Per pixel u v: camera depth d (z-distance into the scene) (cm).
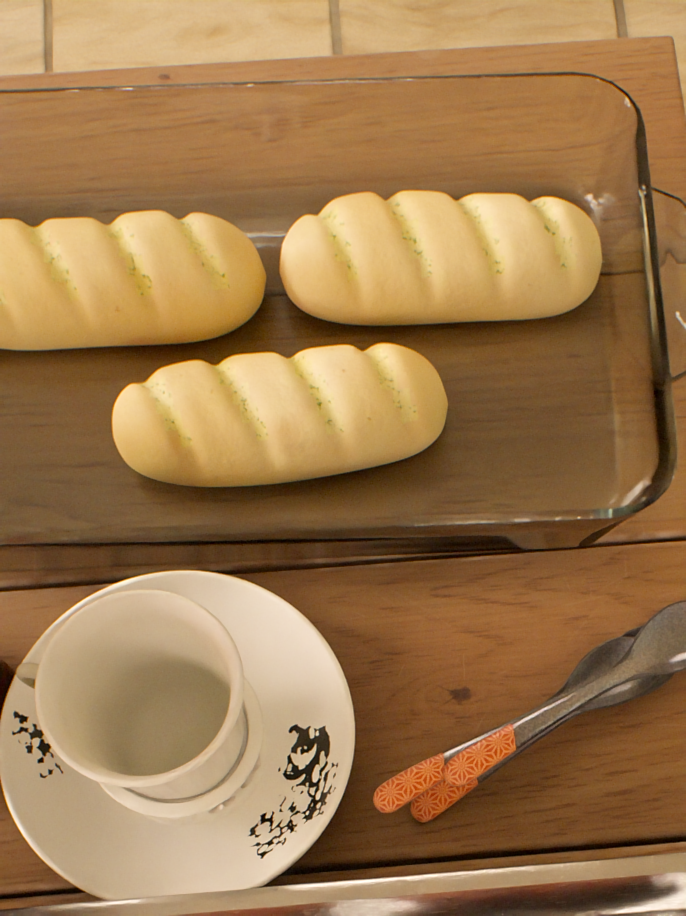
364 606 50.3
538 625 50.2
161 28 149.0
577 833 48.2
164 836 47.2
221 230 49.3
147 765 46.5
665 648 48.4
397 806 45.8
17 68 147.3
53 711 40.3
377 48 148.8
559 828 48.3
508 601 50.5
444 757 46.2
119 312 49.8
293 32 149.2
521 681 49.7
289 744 48.0
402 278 49.8
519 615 50.3
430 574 50.7
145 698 46.6
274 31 149.2
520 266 49.7
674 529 51.3
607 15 150.5
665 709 49.5
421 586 50.6
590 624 50.3
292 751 47.9
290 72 56.5
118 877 45.6
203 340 52.2
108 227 49.3
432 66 56.7
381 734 49.0
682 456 52.1
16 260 48.4
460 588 50.6
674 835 48.4
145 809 44.4
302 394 47.2
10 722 45.9
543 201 50.2
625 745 49.1
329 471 50.0
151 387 47.9
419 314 51.5
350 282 50.0
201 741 47.0
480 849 48.0
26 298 49.0
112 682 44.4
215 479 49.7
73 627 40.7
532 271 50.0
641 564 51.0
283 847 45.8
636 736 49.2
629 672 47.6
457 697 49.5
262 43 148.8
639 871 42.8
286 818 46.9
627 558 51.0
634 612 50.4
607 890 44.0
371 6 150.3
